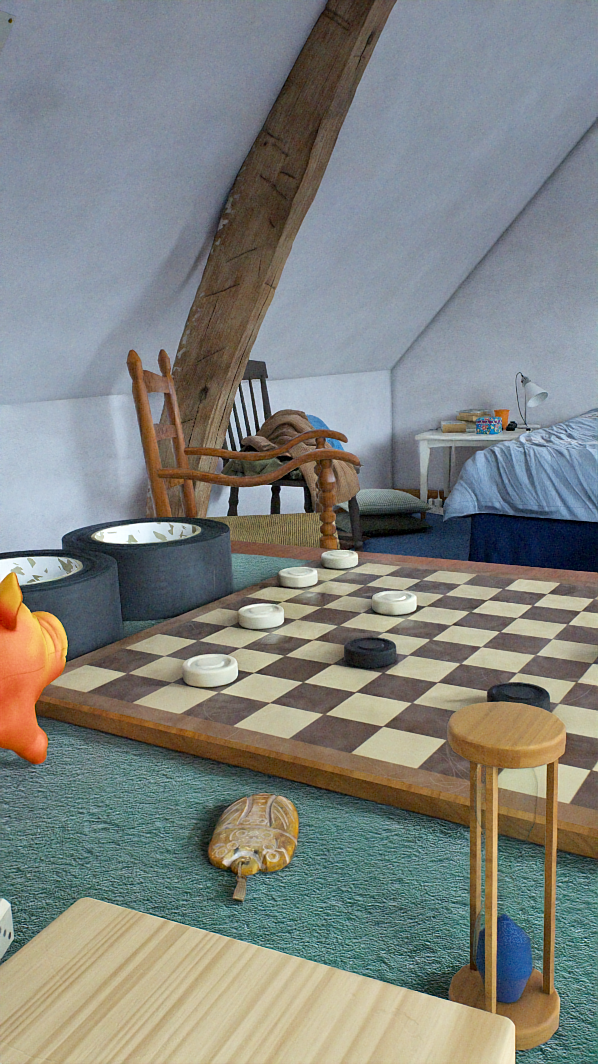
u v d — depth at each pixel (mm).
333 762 379
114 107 2240
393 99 3112
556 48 3681
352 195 3432
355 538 3597
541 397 4930
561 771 364
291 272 3567
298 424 3417
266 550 842
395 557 796
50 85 2053
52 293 2629
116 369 3206
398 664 492
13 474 2946
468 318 5133
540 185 4778
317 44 2545
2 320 2566
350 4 2464
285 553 827
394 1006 171
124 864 330
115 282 2802
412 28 2869
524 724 233
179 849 339
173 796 379
